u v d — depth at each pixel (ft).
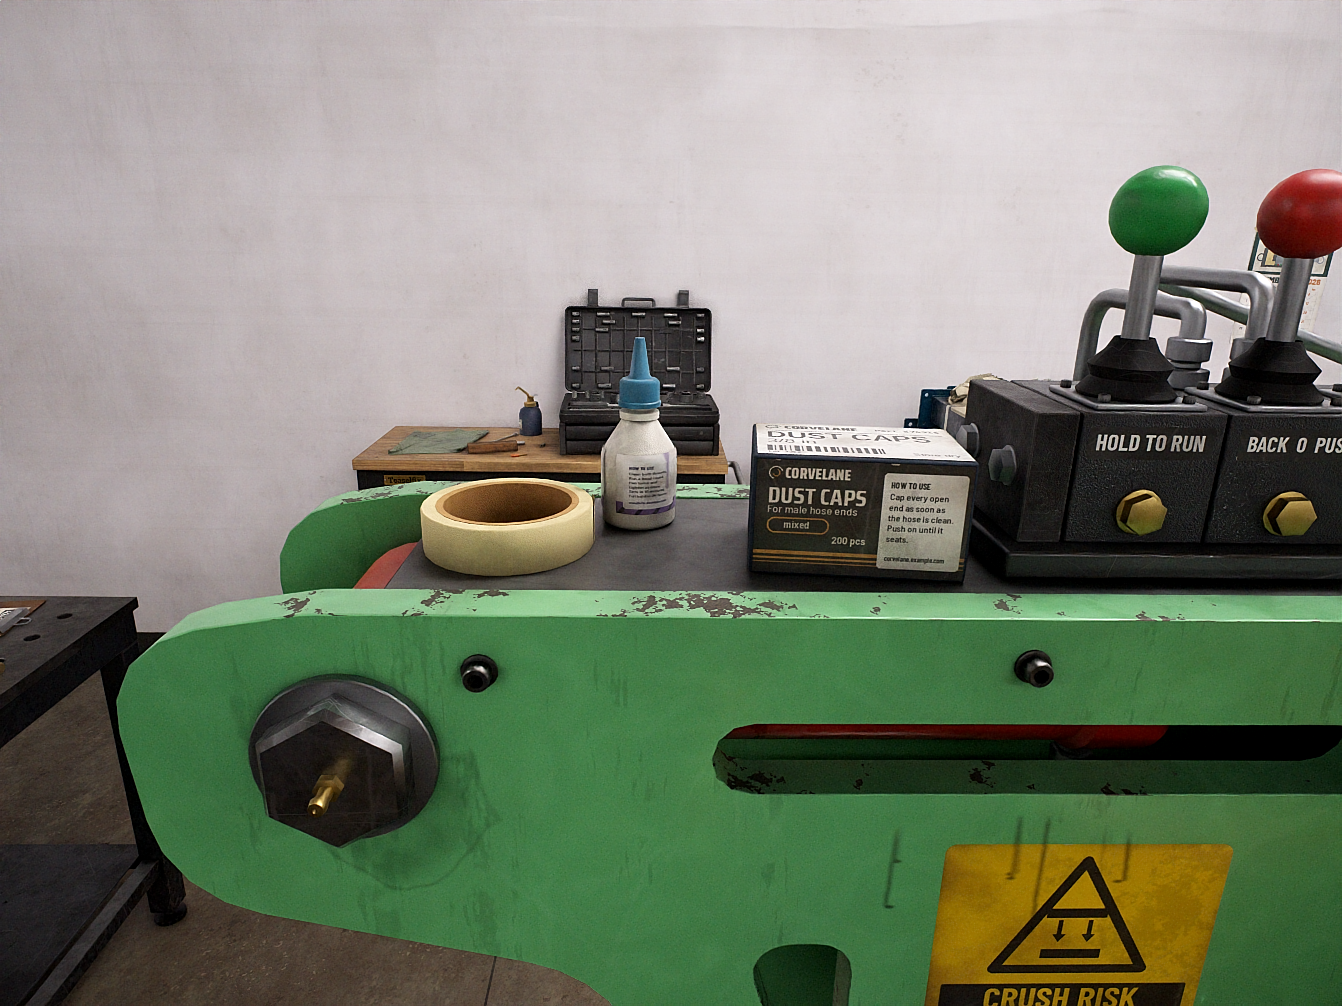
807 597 1.027
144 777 1.017
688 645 0.982
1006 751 1.569
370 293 9.782
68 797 8.348
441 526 1.080
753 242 9.717
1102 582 1.097
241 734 1.003
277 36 8.963
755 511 1.075
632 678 0.993
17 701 5.108
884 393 10.288
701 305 9.917
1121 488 1.090
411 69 9.090
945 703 1.014
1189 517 1.105
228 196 9.428
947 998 1.152
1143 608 1.015
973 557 1.172
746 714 1.012
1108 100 9.356
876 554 1.080
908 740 1.556
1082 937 1.126
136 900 6.383
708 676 0.995
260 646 0.969
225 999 6.226
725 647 0.984
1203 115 9.427
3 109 9.108
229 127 9.217
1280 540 1.118
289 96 9.139
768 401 10.282
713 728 1.016
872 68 9.199
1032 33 9.135
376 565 1.313
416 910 1.086
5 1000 5.429
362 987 6.346
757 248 9.738
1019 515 1.102
